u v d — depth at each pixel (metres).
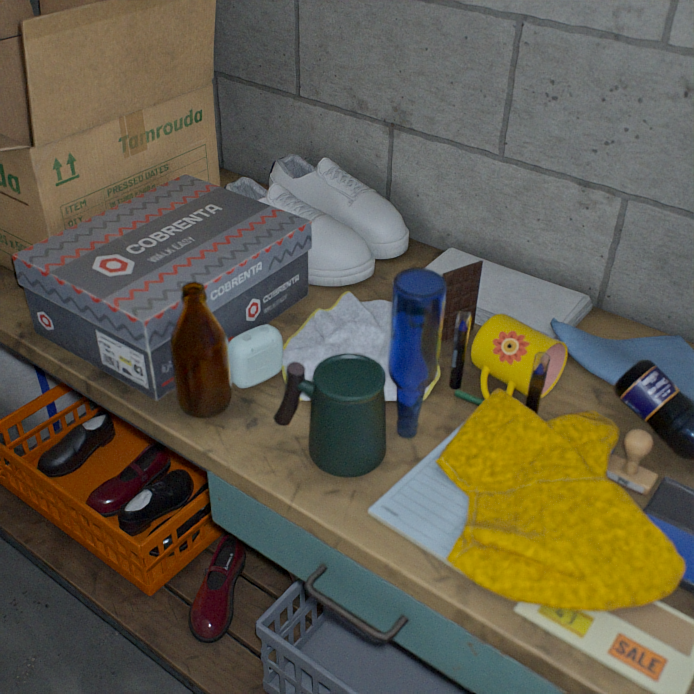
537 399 1.015
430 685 1.468
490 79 1.225
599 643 0.806
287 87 1.476
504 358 1.080
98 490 1.772
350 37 1.342
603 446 0.965
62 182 1.195
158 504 1.742
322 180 1.412
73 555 1.693
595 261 1.262
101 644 1.759
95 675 1.701
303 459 1.006
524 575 0.837
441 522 0.922
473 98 1.258
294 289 1.261
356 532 0.916
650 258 1.204
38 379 2.014
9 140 1.134
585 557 0.832
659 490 0.972
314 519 0.932
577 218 1.246
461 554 0.863
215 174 1.451
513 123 1.236
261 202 1.266
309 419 1.065
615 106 1.130
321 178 1.413
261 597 1.620
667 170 1.127
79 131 1.181
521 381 1.068
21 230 1.255
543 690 0.824
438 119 1.314
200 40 1.281
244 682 1.474
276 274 1.206
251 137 1.592
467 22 1.205
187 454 1.044
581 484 0.905
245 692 1.459
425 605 0.883
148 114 1.276
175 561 1.676
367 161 1.444
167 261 1.119
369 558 0.900
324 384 0.929
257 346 1.071
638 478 0.968
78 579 1.645
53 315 1.145
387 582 0.906
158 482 1.766
